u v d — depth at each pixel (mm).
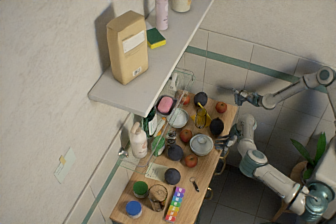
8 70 681
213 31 1818
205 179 1713
